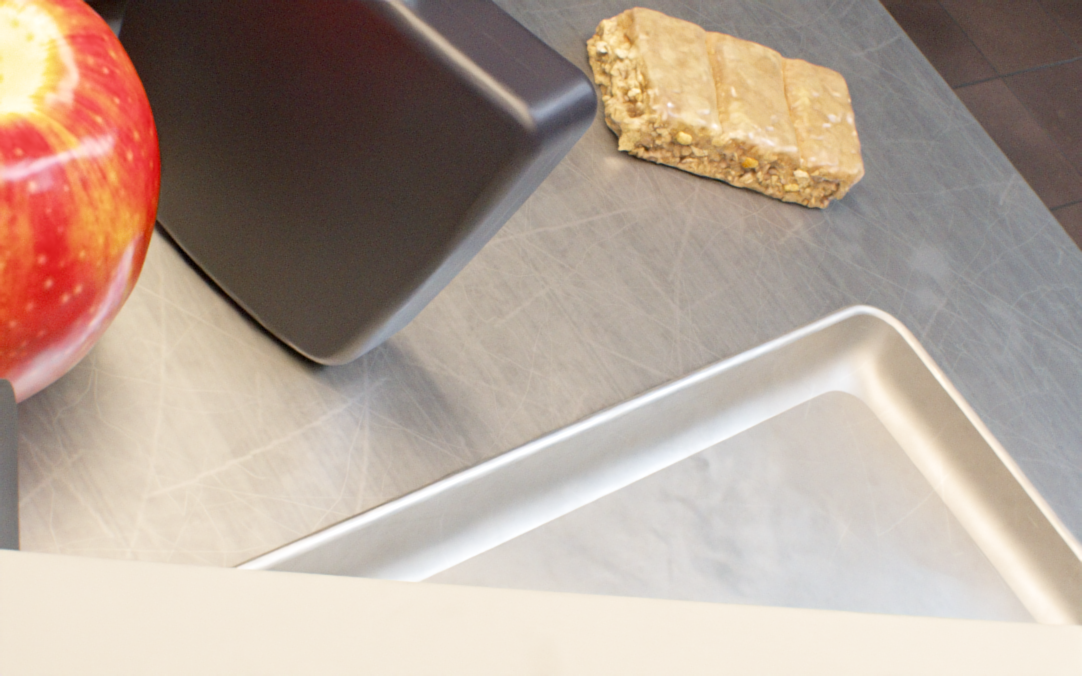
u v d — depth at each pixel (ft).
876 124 1.692
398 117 1.095
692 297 1.455
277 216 1.189
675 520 1.297
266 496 1.185
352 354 1.230
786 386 1.411
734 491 1.336
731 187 1.552
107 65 1.008
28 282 0.963
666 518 1.295
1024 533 1.405
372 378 1.277
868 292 1.548
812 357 1.427
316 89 1.117
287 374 1.248
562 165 1.482
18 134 0.955
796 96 1.580
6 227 0.944
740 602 1.278
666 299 1.442
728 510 1.323
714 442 1.355
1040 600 1.394
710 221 1.516
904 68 1.765
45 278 0.970
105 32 1.026
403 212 1.135
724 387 1.355
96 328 1.033
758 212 1.548
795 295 1.507
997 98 7.835
